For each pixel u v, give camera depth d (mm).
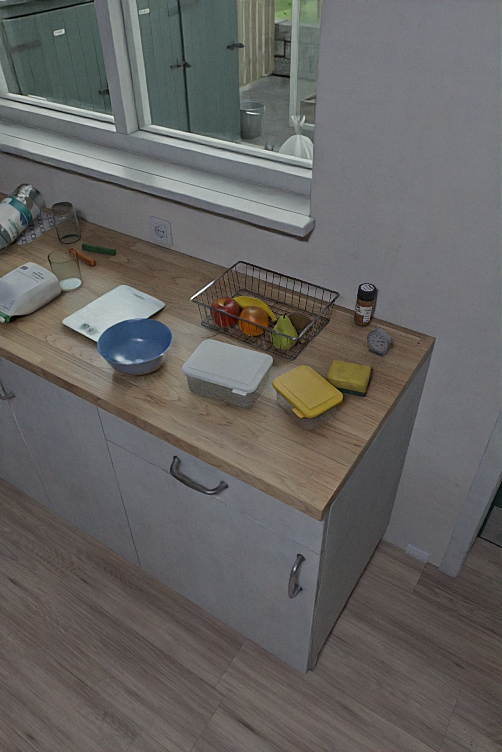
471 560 1935
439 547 1855
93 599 1846
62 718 1587
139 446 1326
